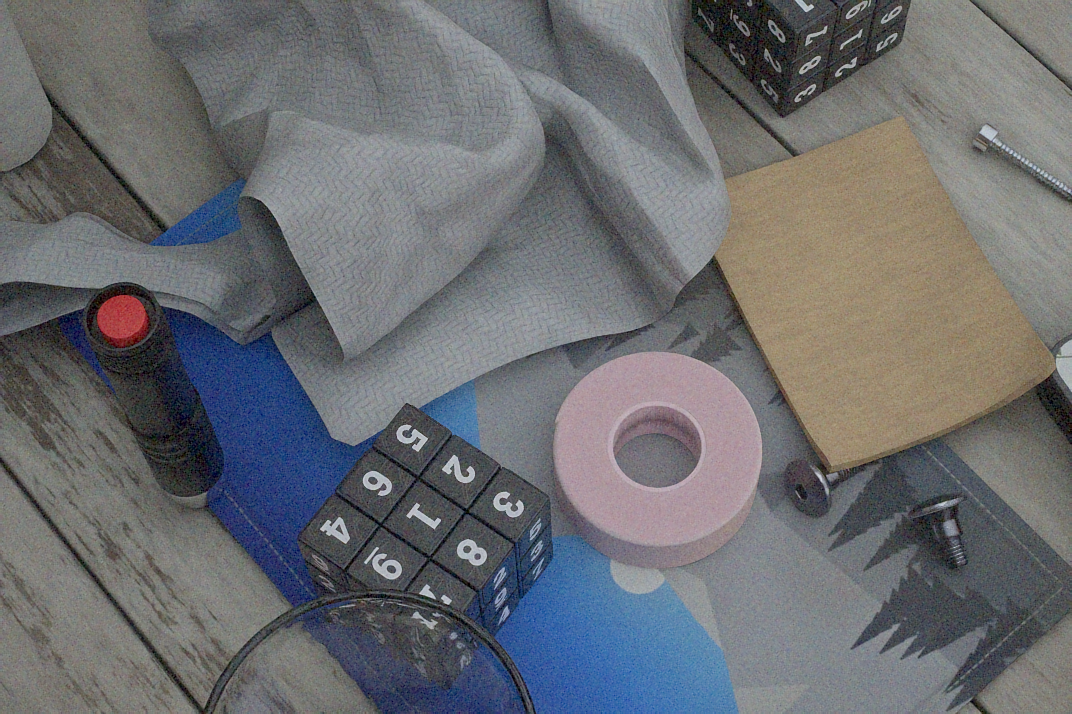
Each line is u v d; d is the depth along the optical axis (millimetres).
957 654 693
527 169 704
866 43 776
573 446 699
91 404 741
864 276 749
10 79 739
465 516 656
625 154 704
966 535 710
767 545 710
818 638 696
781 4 736
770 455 724
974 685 688
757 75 779
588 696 690
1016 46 794
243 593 710
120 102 793
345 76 723
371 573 649
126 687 698
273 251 684
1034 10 800
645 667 693
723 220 705
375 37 707
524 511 656
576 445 700
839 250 755
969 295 739
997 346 726
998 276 754
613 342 743
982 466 723
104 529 721
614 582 706
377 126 679
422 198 682
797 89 769
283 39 741
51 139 787
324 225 657
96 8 811
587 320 735
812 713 686
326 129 670
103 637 705
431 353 719
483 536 653
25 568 716
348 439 712
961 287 742
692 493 692
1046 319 746
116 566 716
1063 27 796
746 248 753
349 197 662
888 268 750
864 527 712
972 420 717
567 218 756
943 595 701
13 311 736
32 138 773
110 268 719
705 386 707
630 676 692
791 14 735
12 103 749
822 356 732
